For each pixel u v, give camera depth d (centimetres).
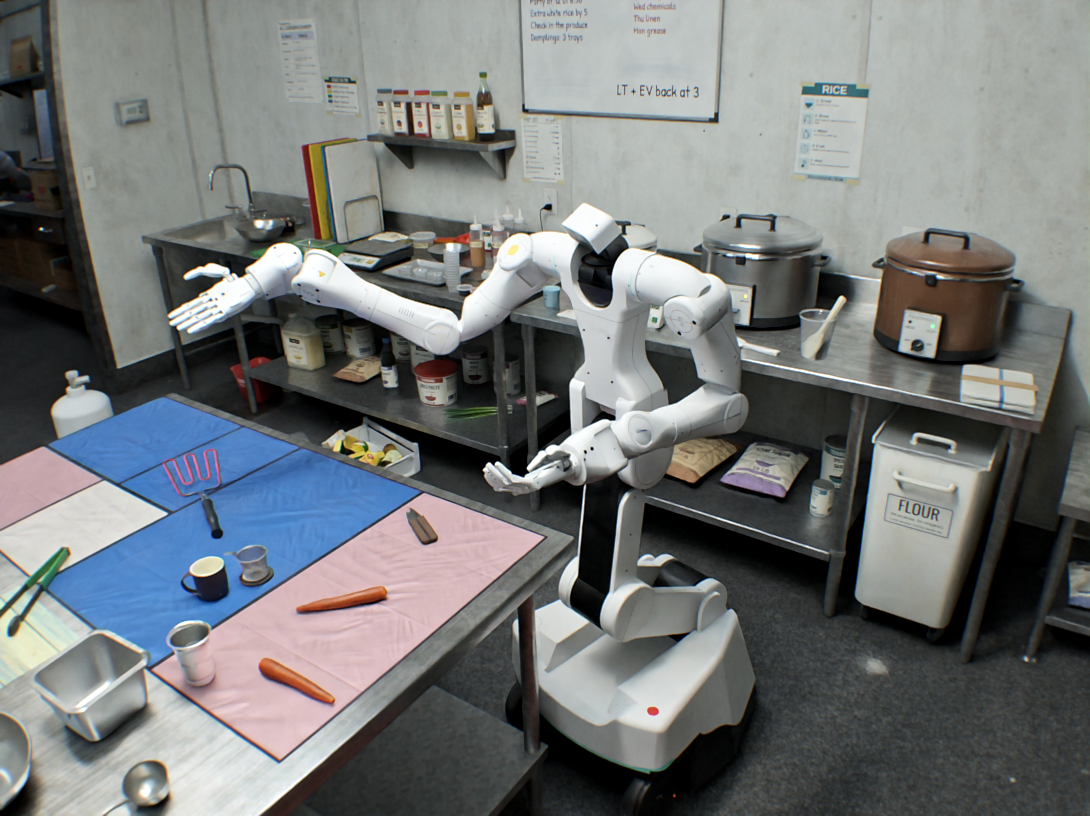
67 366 514.9
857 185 299.4
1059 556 246.6
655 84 327.1
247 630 157.4
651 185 345.3
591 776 229.4
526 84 359.9
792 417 348.4
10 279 621.1
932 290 248.2
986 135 269.0
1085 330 273.1
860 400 250.3
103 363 466.7
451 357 444.1
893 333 262.4
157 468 215.4
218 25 457.3
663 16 315.0
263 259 181.3
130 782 121.2
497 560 175.6
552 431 419.4
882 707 249.1
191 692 142.6
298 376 424.3
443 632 155.7
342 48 412.3
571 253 175.4
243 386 457.2
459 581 169.4
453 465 389.6
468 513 192.5
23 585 166.3
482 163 390.1
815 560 317.0
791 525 292.4
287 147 461.6
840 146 297.5
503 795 196.0
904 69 275.9
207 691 142.8
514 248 185.8
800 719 246.1
